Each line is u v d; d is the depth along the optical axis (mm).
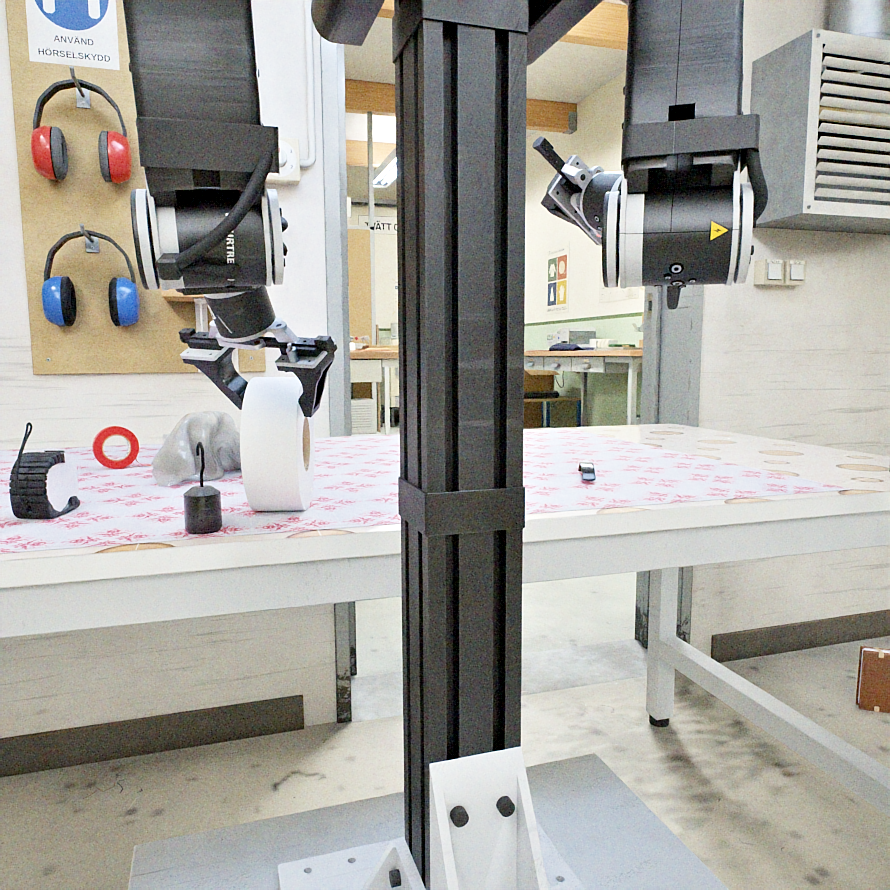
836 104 1716
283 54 1525
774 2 1866
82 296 1453
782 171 1782
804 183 1718
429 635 418
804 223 1871
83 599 617
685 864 580
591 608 2487
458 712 431
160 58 362
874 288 2072
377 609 2491
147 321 1495
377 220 8963
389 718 1746
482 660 430
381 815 644
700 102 395
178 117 371
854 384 2091
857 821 1352
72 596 614
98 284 1460
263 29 1508
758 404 1997
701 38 402
